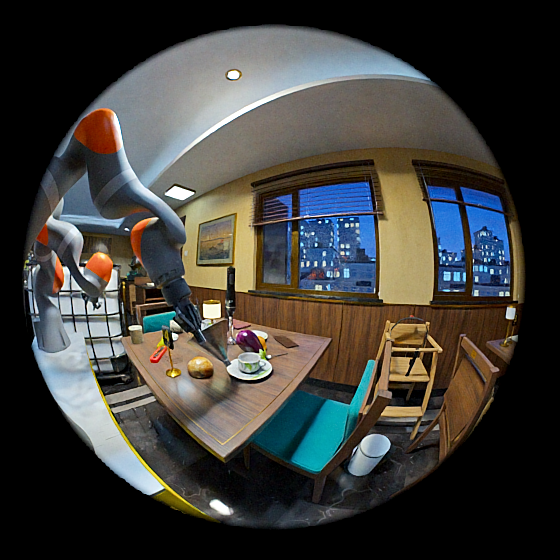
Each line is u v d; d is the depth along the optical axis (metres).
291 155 1.552
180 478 0.341
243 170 1.870
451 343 0.832
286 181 1.690
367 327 1.279
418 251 1.061
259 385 0.509
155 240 0.343
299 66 0.540
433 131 0.600
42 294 0.234
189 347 0.753
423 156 0.908
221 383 0.499
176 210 2.949
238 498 0.299
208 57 0.377
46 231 0.164
